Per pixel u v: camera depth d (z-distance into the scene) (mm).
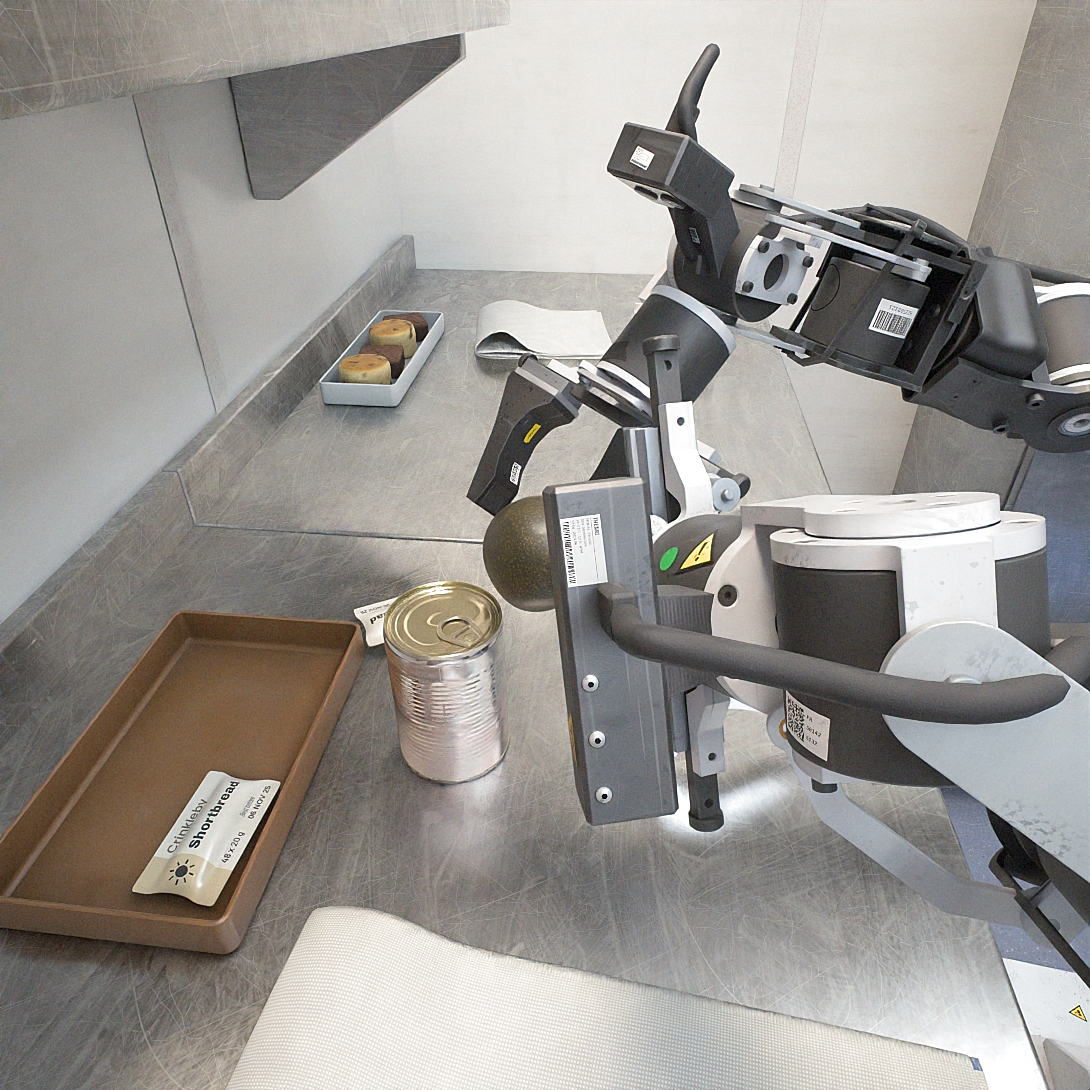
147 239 699
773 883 451
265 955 420
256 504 796
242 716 556
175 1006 399
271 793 491
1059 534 1158
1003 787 147
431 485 824
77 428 624
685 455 269
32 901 412
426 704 471
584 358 1109
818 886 449
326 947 400
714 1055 373
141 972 413
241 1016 394
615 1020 387
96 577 625
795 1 1196
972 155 1283
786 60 1240
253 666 598
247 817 477
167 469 736
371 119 821
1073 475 1103
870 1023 389
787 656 150
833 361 434
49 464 596
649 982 406
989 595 146
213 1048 382
